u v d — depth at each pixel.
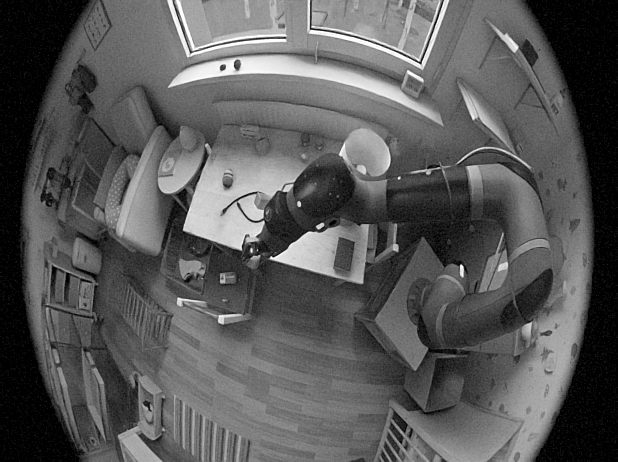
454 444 0.373
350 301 1.192
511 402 0.314
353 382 1.054
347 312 1.174
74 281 0.701
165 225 1.103
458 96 0.484
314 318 1.166
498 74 0.269
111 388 0.693
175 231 1.190
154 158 0.868
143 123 0.756
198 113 0.960
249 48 0.591
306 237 0.756
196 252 1.215
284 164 0.842
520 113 0.288
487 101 0.400
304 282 1.224
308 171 0.318
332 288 1.214
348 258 0.701
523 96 0.216
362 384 1.048
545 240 0.084
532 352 0.290
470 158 0.699
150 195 0.899
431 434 0.506
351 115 0.819
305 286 1.218
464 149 0.679
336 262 0.698
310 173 0.313
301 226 0.359
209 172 0.839
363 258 0.735
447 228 1.081
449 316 0.322
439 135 0.702
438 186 0.270
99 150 1.019
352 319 1.163
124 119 0.666
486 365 0.678
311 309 1.181
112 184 0.803
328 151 0.862
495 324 0.171
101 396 0.426
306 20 0.454
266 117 0.882
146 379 0.892
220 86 0.779
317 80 0.564
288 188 0.810
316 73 0.563
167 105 0.878
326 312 1.176
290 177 0.825
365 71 0.578
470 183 0.225
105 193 0.784
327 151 0.862
